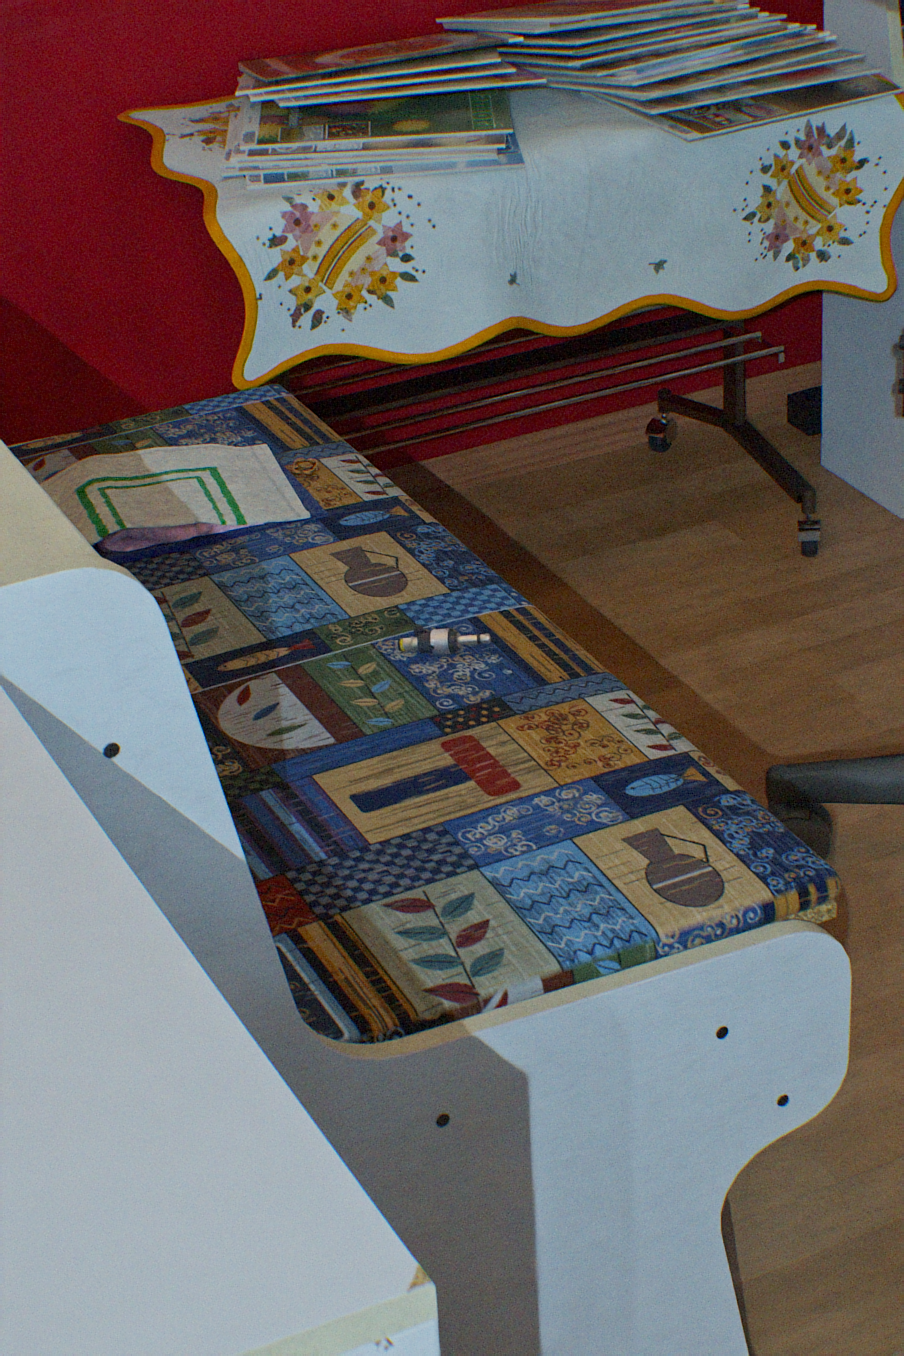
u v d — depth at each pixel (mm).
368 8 3065
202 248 3105
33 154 2959
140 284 3089
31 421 3102
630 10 2937
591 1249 1849
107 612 1456
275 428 2500
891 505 3279
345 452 2450
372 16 3072
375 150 2749
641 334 3165
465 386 3064
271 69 2920
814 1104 1888
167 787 1523
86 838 1276
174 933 1204
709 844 1862
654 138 2816
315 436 2483
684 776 1940
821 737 2834
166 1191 1050
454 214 2734
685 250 2886
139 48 2960
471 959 1760
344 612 2171
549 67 2924
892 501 3274
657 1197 1856
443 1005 1724
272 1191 1047
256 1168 1060
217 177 2758
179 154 2832
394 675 2079
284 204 2675
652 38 2907
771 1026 1832
